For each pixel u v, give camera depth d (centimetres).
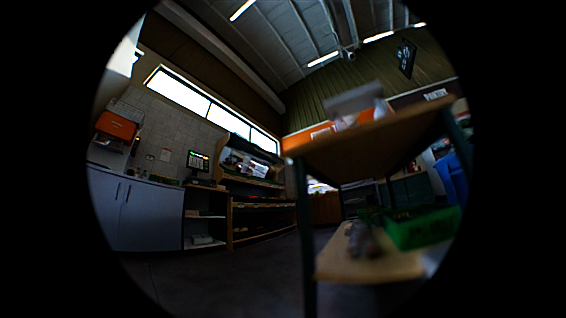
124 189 66.0
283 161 371.8
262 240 192.1
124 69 73.4
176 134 171.5
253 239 177.5
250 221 253.4
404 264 22.0
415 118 30.0
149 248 67.2
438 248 12.4
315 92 484.9
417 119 30.4
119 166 77.0
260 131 403.4
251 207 191.4
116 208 55.3
